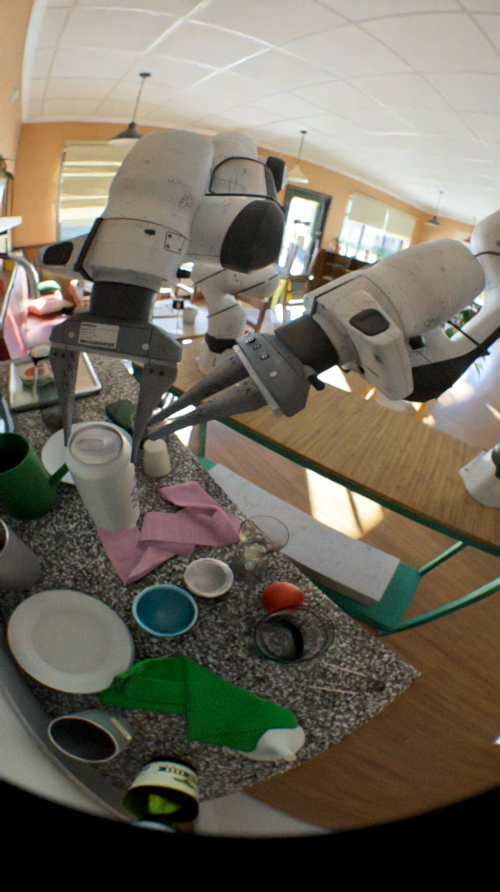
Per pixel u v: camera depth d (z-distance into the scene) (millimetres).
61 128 2048
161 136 194
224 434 2031
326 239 5408
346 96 1538
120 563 416
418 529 1480
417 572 1096
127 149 2663
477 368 2350
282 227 302
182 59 1092
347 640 337
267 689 255
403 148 2511
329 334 237
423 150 2365
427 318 239
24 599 302
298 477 1776
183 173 209
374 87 1268
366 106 1651
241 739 159
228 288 813
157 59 1057
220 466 1464
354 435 793
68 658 230
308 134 2794
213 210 283
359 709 214
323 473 694
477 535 513
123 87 1484
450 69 721
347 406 913
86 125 2189
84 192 2737
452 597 1065
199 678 252
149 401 258
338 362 256
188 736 158
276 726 178
